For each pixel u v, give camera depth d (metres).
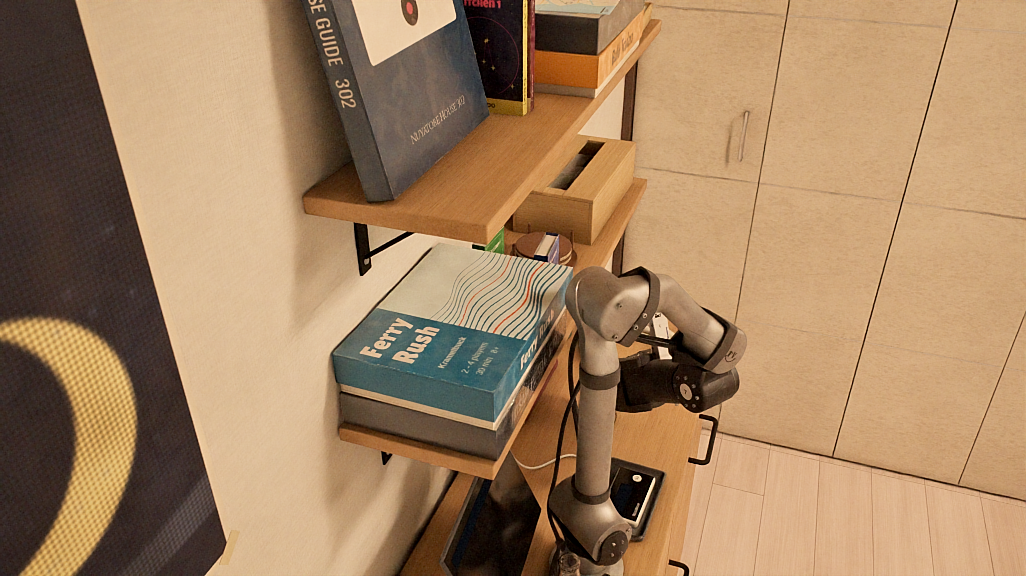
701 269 2.302
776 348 2.346
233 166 0.669
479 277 1.006
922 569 2.123
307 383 0.844
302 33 0.727
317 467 0.896
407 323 0.920
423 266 1.031
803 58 1.928
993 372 2.154
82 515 0.577
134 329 0.593
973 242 2.004
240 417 0.741
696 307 0.997
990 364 2.146
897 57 1.857
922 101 1.885
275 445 0.806
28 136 0.483
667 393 1.145
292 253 0.774
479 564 1.019
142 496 0.633
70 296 0.533
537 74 1.008
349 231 0.871
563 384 1.521
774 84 1.981
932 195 1.982
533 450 1.369
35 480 0.533
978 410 2.223
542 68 1.002
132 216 0.572
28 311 0.505
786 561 2.148
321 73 0.767
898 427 2.336
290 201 0.756
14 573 0.530
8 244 0.483
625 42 1.102
